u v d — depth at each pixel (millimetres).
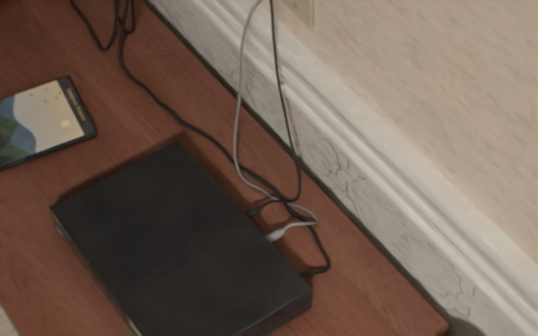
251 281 1271
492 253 1118
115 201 1362
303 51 1335
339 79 1298
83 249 1311
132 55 1626
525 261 1102
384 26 1145
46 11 1706
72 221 1342
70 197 1369
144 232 1326
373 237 1427
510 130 1027
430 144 1179
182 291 1263
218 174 1455
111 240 1319
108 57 1625
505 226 1120
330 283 1325
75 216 1347
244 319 1234
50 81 1592
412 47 1115
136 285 1271
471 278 1213
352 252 1357
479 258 1185
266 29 1367
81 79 1593
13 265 1358
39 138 1493
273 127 1556
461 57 1042
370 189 1364
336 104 1278
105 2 1717
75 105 1536
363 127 1247
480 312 1256
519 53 956
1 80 1597
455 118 1106
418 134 1192
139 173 1394
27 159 1469
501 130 1041
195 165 1401
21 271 1351
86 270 1344
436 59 1084
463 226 1145
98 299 1318
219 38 1577
